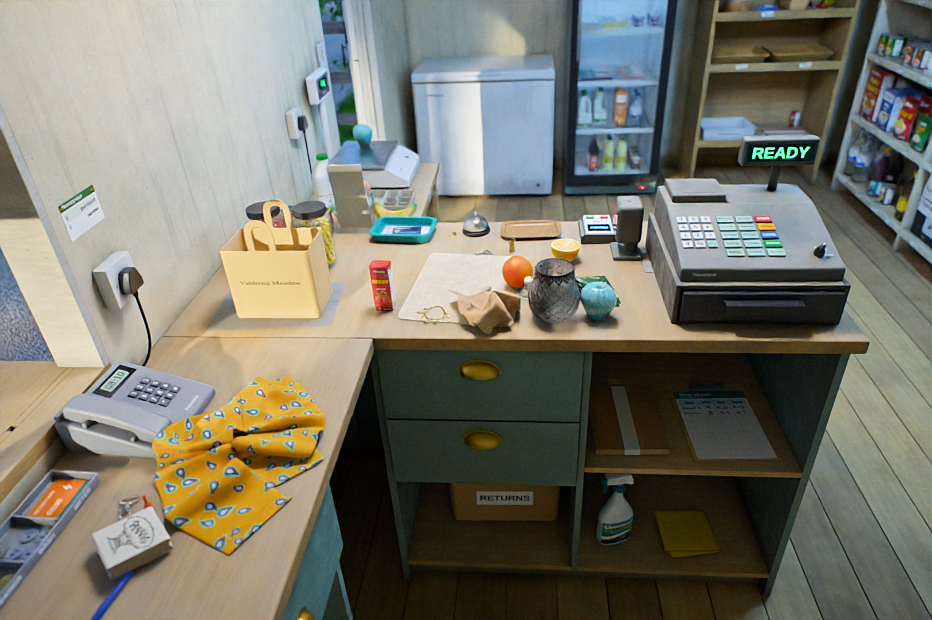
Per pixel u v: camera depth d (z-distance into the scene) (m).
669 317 1.462
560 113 4.710
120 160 1.349
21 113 1.085
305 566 1.052
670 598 1.888
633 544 1.934
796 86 4.470
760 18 3.917
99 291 1.285
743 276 1.390
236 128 1.885
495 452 1.633
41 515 1.051
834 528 2.067
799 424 1.633
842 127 4.608
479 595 1.924
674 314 1.434
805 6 3.945
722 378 1.940
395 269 1.726
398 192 2.394
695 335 1.407
